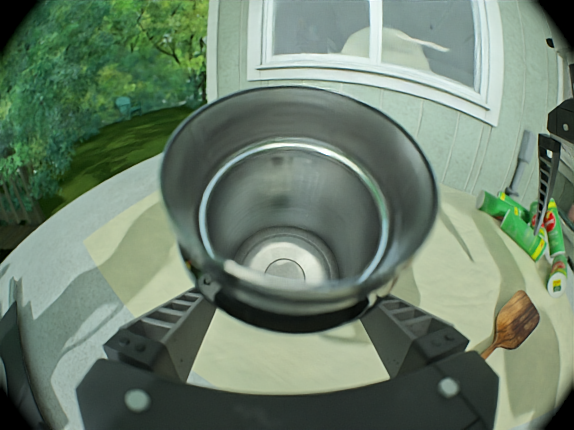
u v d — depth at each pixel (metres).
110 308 0.189
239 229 0.134
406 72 0.649
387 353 0.069
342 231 0.127
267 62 0.889
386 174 0.071
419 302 0.223
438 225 0.375
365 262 0.094
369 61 0.700
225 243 0.119
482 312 0.184
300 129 0.085
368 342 0.186
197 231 0.061
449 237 0.339
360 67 0.705
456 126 0.661
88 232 0.316
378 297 0.051
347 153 0.085
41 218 1.000
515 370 0.081
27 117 0.307
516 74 0.297
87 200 0.443
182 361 0.060
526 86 0.287
